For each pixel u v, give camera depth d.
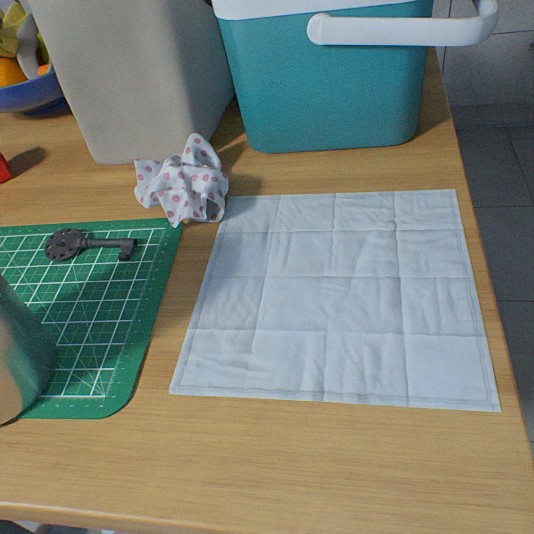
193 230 0.519
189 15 0.532
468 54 1.851
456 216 0.475
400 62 0.496
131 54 0.541
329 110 0.545
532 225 1.682
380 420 0.343
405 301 0.411
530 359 1.332
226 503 0.318
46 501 0.336
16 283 0.494
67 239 0.518
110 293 0.465
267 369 0.383
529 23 1.744
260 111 0.556
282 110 0.551
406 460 0.321
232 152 0.616
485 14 0.484
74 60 0.540
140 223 0.535
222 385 0.378
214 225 0.520
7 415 0.374
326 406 0.355
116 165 0.632
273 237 0.490
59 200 0.594
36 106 0.704
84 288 0.475
